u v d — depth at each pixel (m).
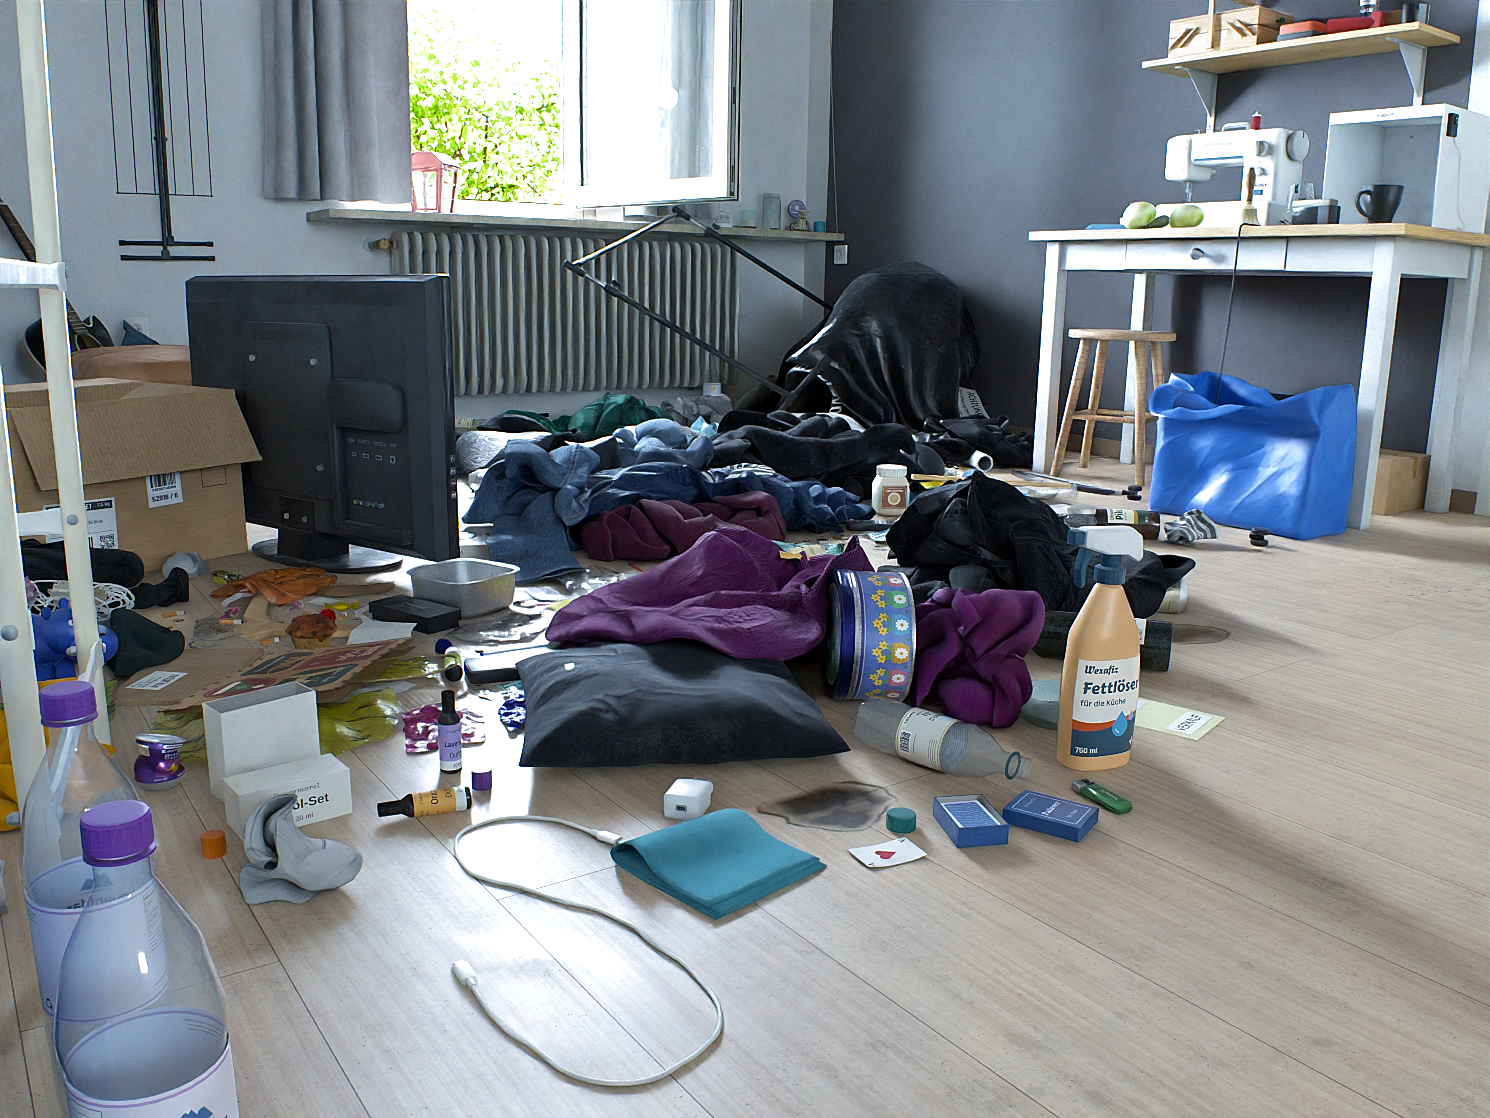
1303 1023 0.895
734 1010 0.909
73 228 3.730
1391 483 3.095
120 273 3.837
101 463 2.071
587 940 1.004
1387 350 2.816
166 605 2.000
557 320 4.593
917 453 3.292
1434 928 1.033
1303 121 3.437
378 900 1.060
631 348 4.850
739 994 0.930
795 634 1.602
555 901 1.068
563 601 2.089
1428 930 1.030
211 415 2.280
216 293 2.377
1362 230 2.766
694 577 1.995
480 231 4.524
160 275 3.909
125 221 3.814
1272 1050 0.862
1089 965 0.976
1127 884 1.114
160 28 3.756
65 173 3.685
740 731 1.352
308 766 1.229
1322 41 3.123
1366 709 1.605
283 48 3.858
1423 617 2.089
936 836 1.211
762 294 5.335
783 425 3.564
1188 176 3.410
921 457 3.304
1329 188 3.072
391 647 1.678
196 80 3.851
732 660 1.544
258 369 2.309
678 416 4.374
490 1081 0.818
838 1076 0.832
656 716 1.348
